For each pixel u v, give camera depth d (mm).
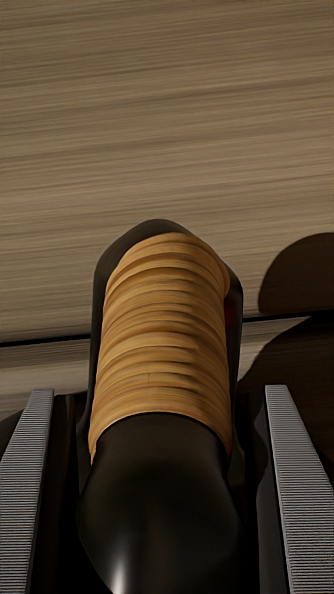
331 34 189
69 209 201
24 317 208
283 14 188
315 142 195
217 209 200
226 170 197
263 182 198
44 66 192
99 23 189
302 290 205
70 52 191
